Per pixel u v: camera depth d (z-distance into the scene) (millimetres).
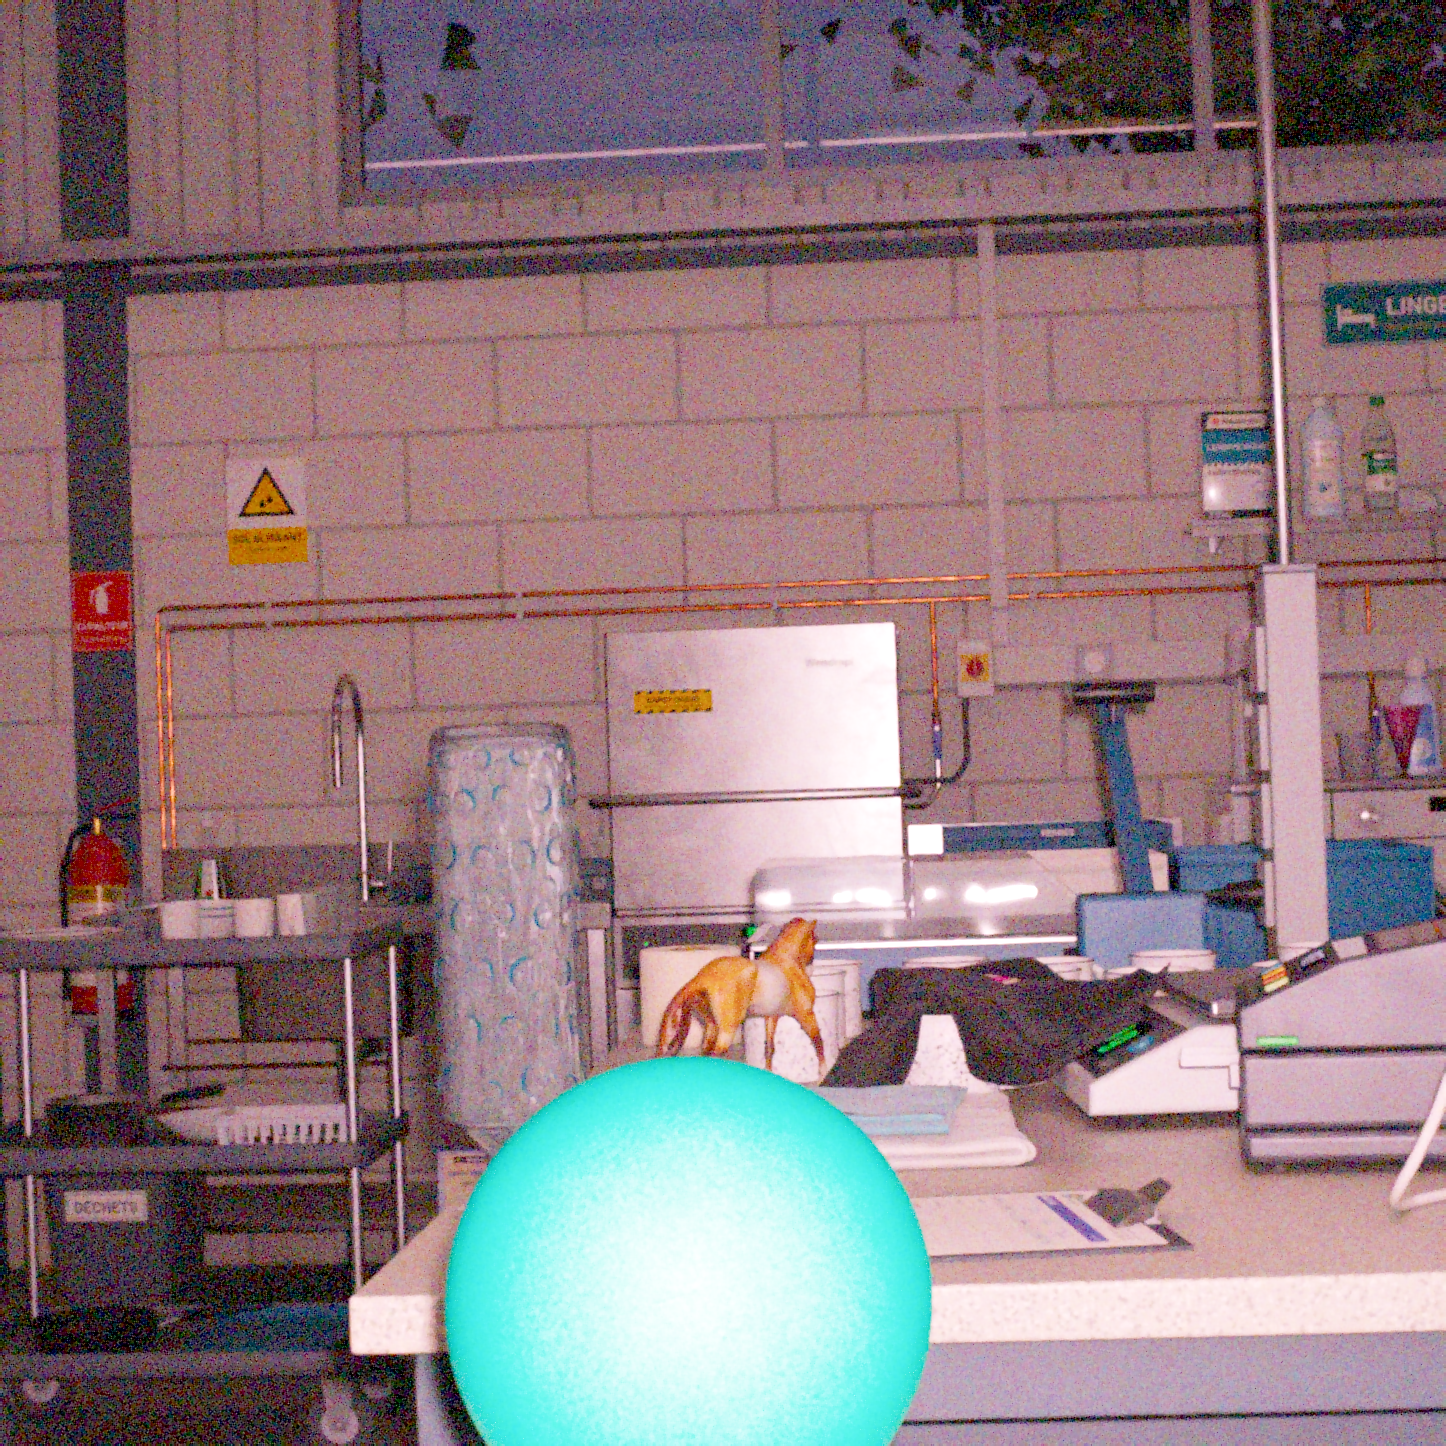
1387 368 6769
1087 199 6704
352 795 6928
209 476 6962
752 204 6929
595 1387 962
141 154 7036
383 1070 6912
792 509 6864
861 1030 2956
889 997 2456
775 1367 961
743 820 6102
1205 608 6791
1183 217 6801
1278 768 3599
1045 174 6901
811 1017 2430
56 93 7053
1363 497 6769
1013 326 6833
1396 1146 1881
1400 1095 1881
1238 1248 1621
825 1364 970
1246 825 6100
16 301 7004
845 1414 980
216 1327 5150
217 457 6962
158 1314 5166
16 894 6982
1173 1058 2143
